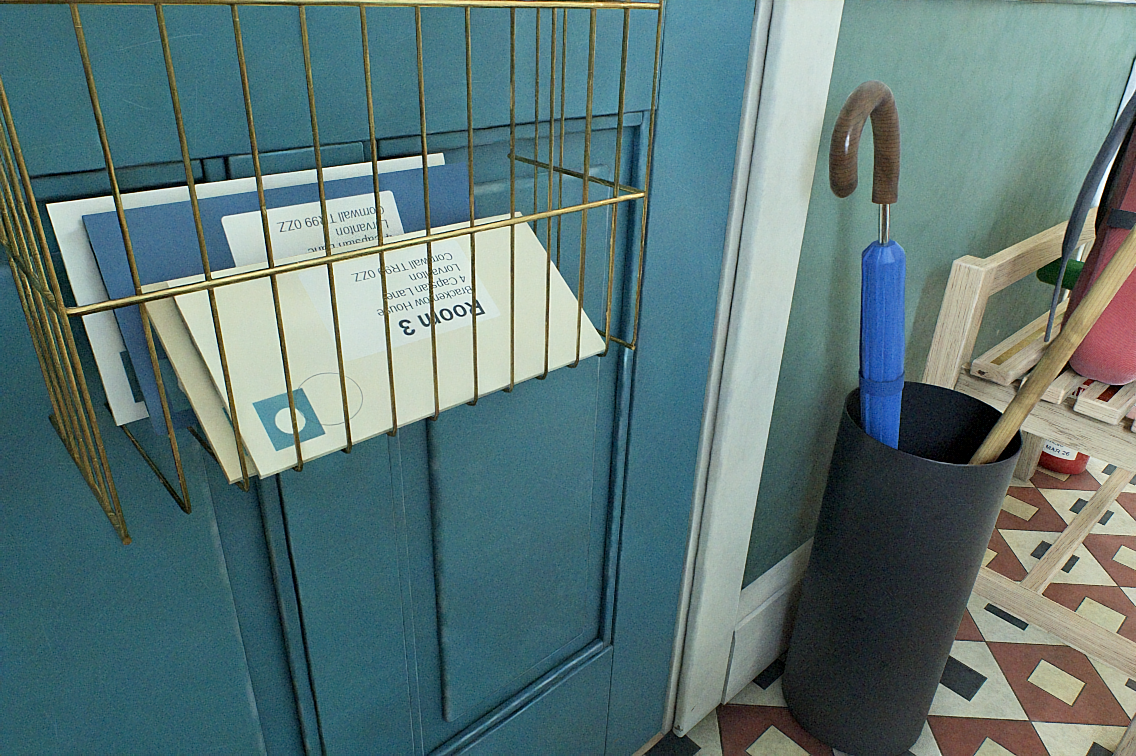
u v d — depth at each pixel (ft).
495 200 1.809
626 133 2.060
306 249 1.415
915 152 3.136
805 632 3.461
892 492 2.879
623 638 2.950
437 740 2.453
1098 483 5.508
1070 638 3.472
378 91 1.496
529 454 2.219
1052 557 3.862
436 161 1.616
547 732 2.814
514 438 2.151
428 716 2.377
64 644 1.482
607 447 2.512
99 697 1.572
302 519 1.735
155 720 1.683
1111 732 3.626
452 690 2.370
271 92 1.361
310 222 1.423
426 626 2.221
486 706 2.571
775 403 3.084
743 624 3.523
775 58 2.217
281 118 1.389
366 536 1.882
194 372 1.194
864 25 2.548
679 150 2.160
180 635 1.650
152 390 1.243
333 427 1.234
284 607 1.807
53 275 0.861
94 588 1.483
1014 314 4.914
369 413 1.275
